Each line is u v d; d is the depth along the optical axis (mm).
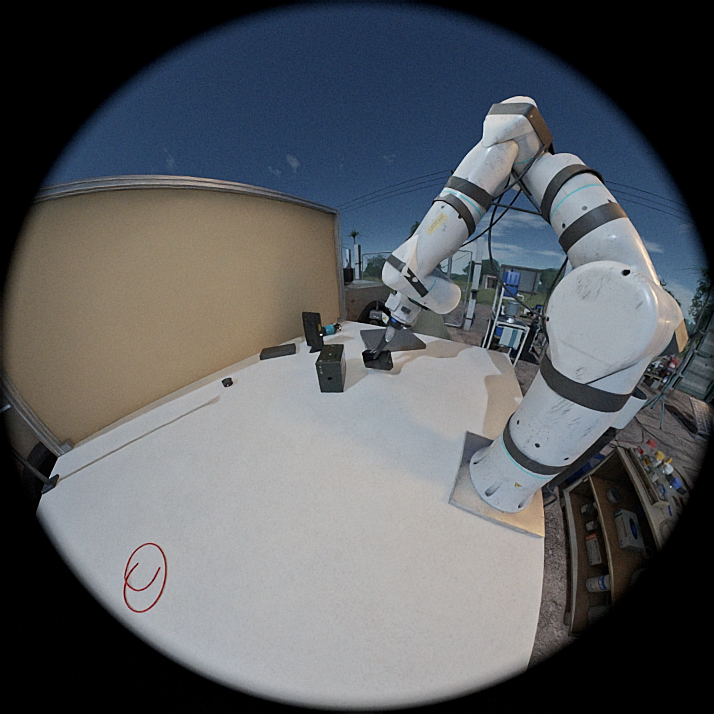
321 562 171
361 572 159
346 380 653
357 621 95
